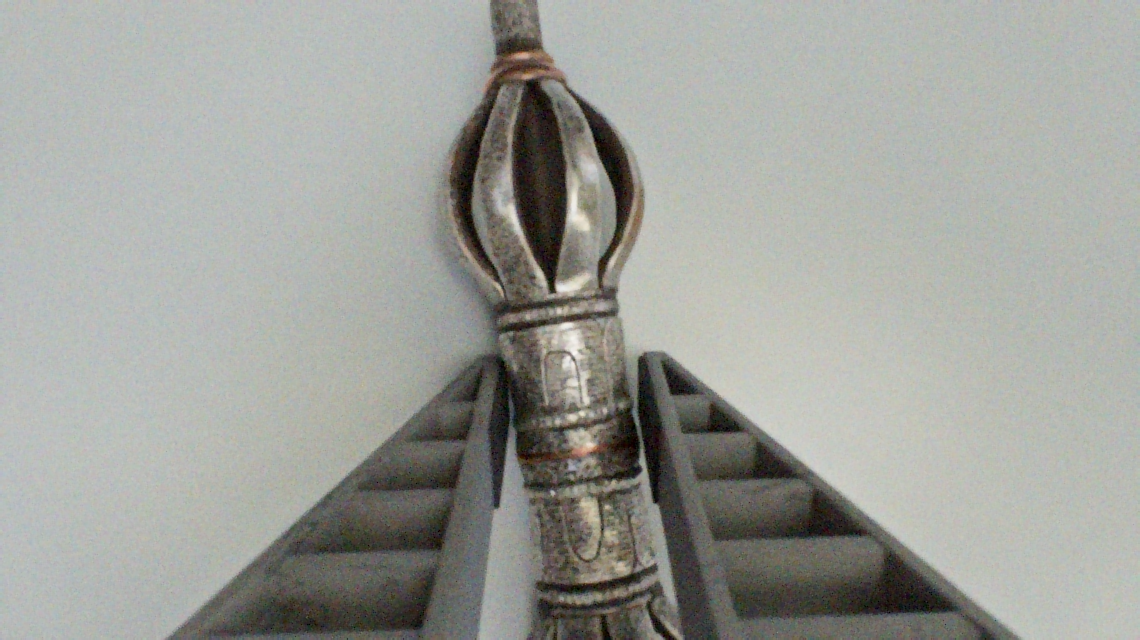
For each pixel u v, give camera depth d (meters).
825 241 0.173
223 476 0.170
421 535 0.113
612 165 0.159
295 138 0.173
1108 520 0.171
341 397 0.171
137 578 0.170
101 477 0.170
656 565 0.150
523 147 0.150
